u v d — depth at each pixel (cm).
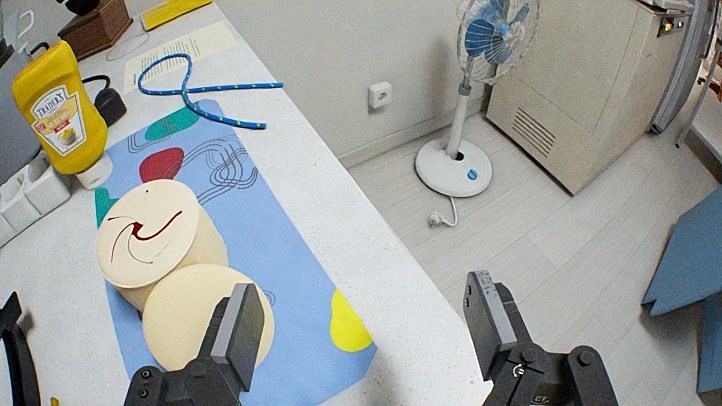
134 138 32.6
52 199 26.0
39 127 20.6
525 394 7.6
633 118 116.2
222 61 41.7
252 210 26.0
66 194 27.1
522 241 121.3
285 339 19.8
